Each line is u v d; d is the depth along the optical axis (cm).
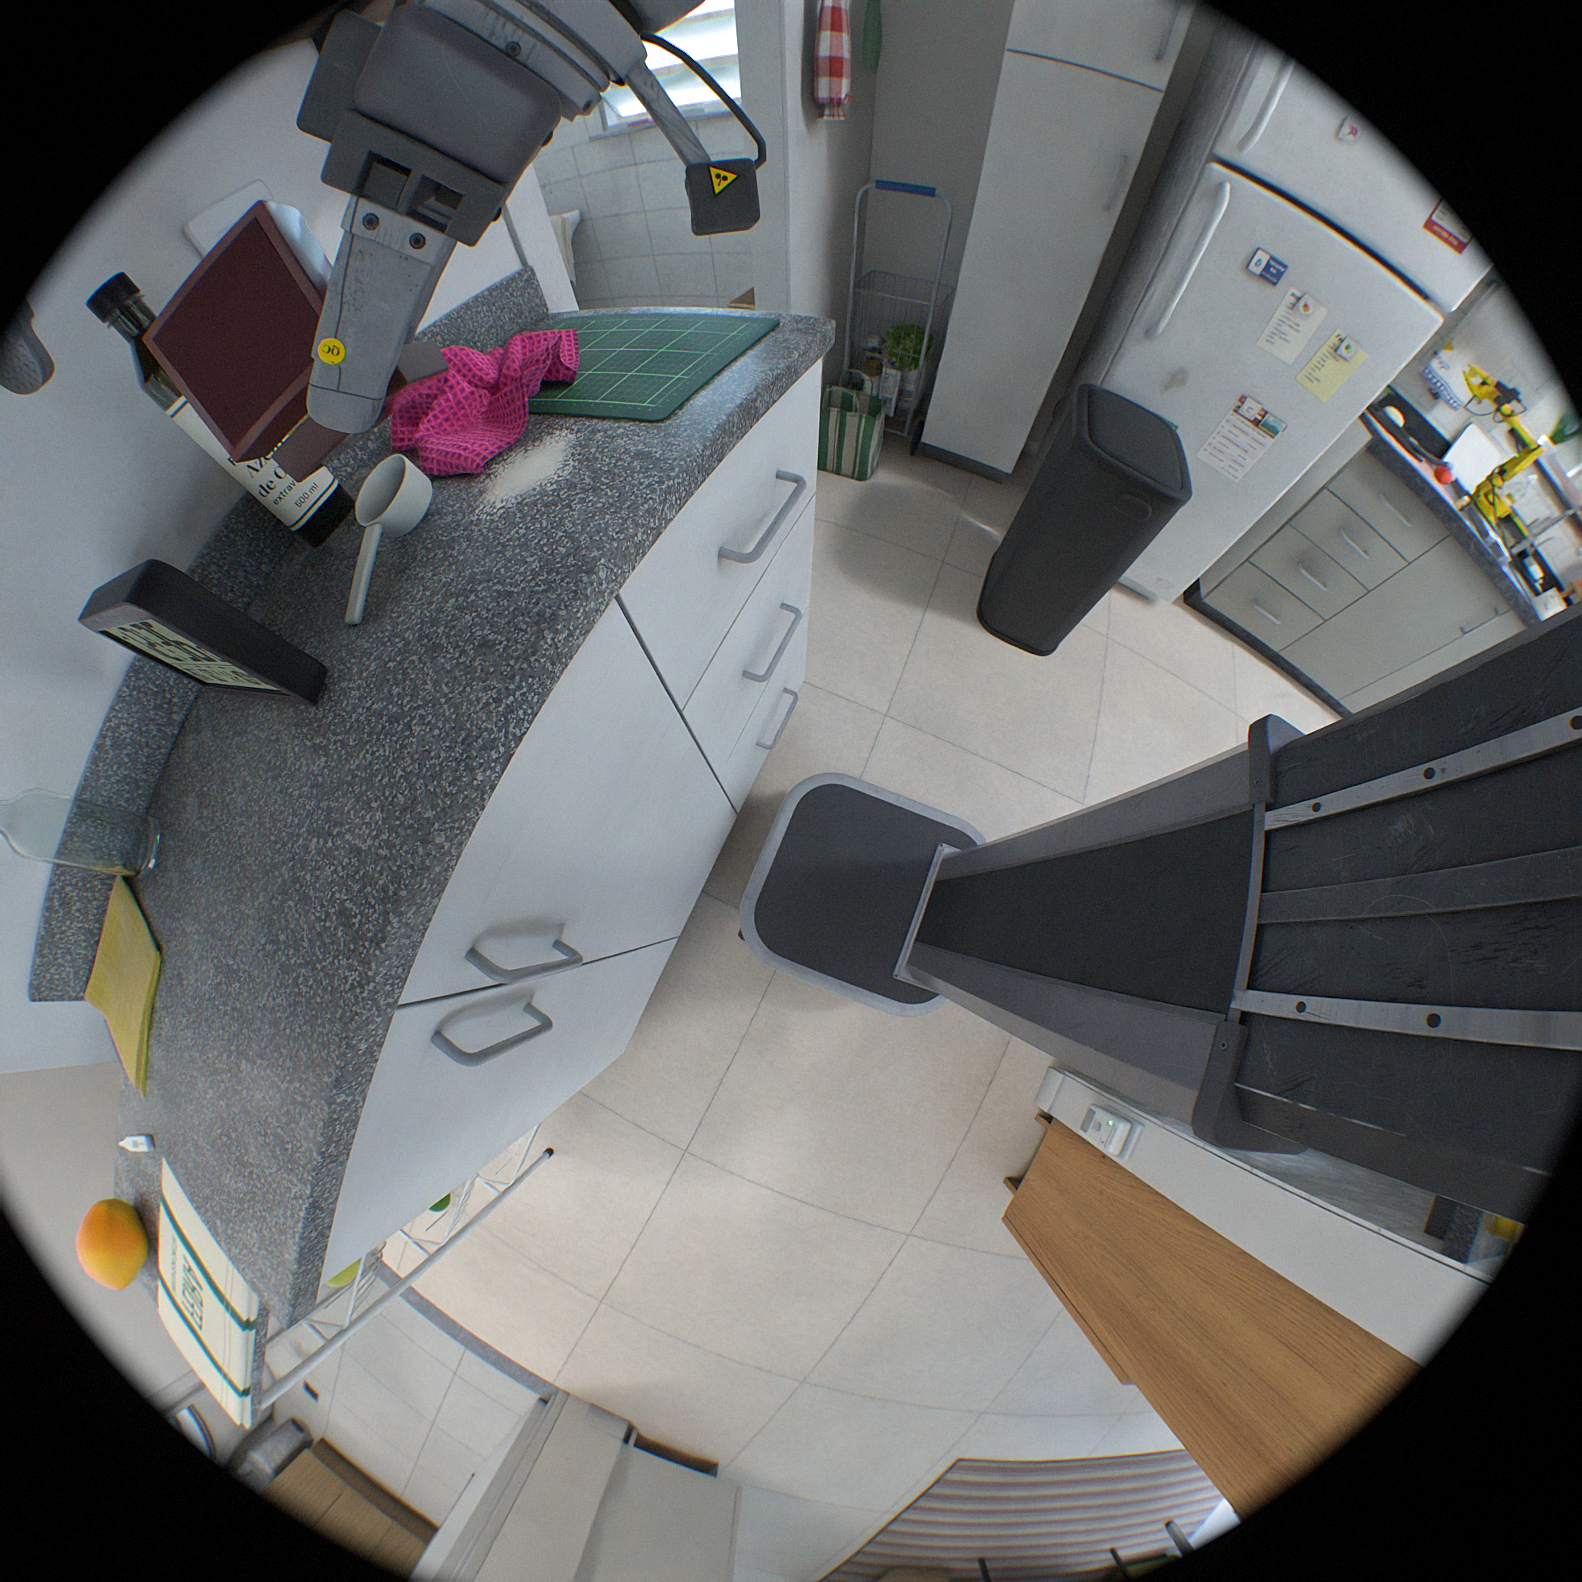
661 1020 95.9
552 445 27.3
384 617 23.3
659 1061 92.8
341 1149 14.9
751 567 46.9
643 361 30.5
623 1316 69.1
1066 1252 49.0
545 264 34.2
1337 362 32.6
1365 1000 8.0
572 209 102.6
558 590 22.6
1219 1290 22.2
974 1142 82.8
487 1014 30.1
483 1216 55.2
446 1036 25.3
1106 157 34.4
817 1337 66.4
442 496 26.8
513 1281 71.3
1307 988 10.9
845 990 74.5
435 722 20.5
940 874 75.8
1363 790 10.6
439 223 6.0
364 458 30.6
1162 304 48.7
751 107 39.3
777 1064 91.9
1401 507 44.4
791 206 61.0
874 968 75.2
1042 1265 51.3
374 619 23.3
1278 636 102.6
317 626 23.9
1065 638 121.7
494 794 23.8
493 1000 30.5
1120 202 42.0
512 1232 76.9
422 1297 65.8
